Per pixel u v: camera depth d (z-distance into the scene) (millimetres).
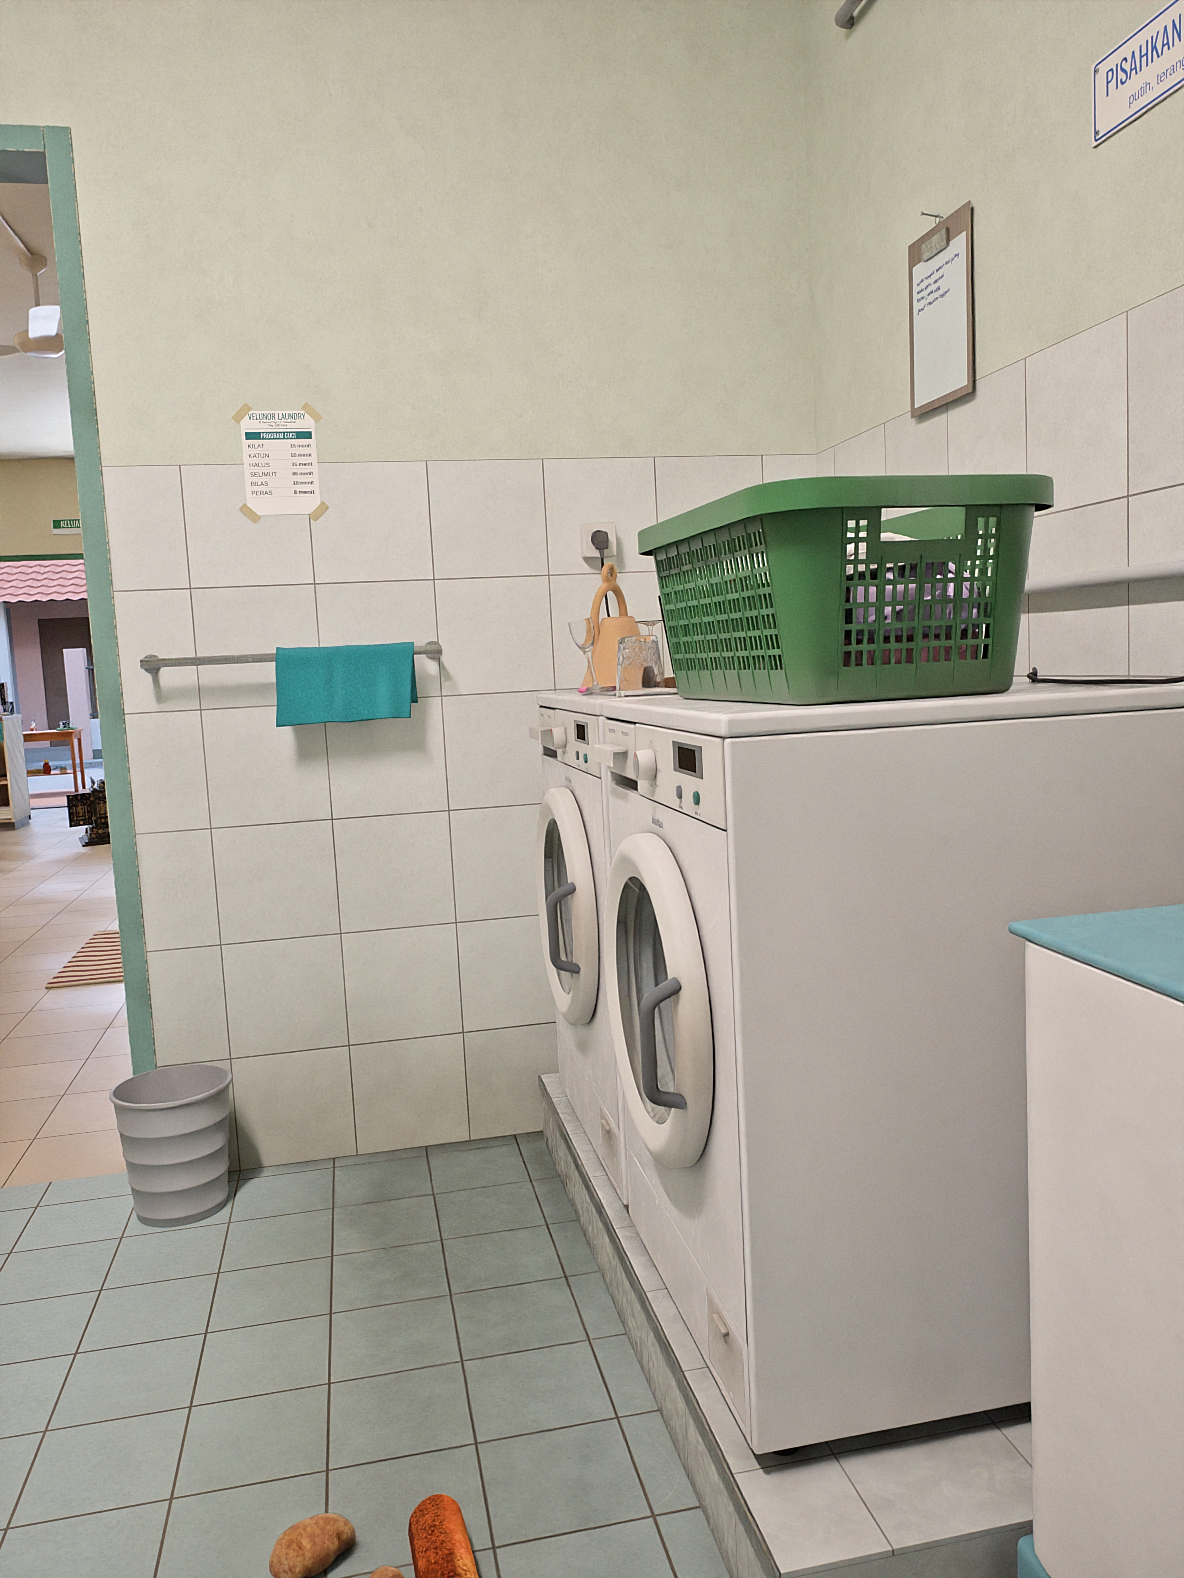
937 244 2069
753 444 2667
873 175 2328
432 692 2571
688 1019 1345
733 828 1241
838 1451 1358
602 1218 1982
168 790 2477
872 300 2371
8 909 5770
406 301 2486
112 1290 2098
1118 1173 926
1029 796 1307
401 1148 2648
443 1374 1799
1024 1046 1334
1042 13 1764
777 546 1285
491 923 2643
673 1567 1395
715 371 2634
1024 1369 1373
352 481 2497
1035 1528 1090
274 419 2452
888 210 2278
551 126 2514
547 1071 2701
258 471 2455
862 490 1242
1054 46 1742
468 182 2490
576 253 2549
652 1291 1721
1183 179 1504
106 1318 2007
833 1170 1300
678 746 1398
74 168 2336
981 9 1920
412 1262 2142
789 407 2676
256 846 2524
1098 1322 966
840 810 1263
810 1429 1323
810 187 2625
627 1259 1816
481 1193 2407
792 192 2633
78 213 2344
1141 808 1337
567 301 2554
